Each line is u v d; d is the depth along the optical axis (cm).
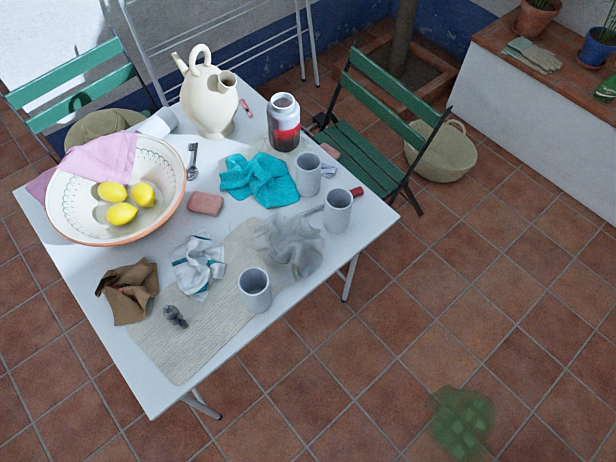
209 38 198.6
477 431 150.8
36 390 155.6
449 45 261.3
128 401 154.4
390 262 186.3
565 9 197.6
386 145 222.6
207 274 101.4
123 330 96.2
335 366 162.4
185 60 197.8
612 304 177.2
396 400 156.1
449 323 172.0
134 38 167.1
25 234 191.0
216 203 112.0
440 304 176.3
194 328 96.3
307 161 112.9
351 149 161.6
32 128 137.2
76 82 168.6
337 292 178.5
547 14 181.8
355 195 115.3
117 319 96.5
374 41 252.0
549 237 194.6
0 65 145.1
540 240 193.4
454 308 175.4
